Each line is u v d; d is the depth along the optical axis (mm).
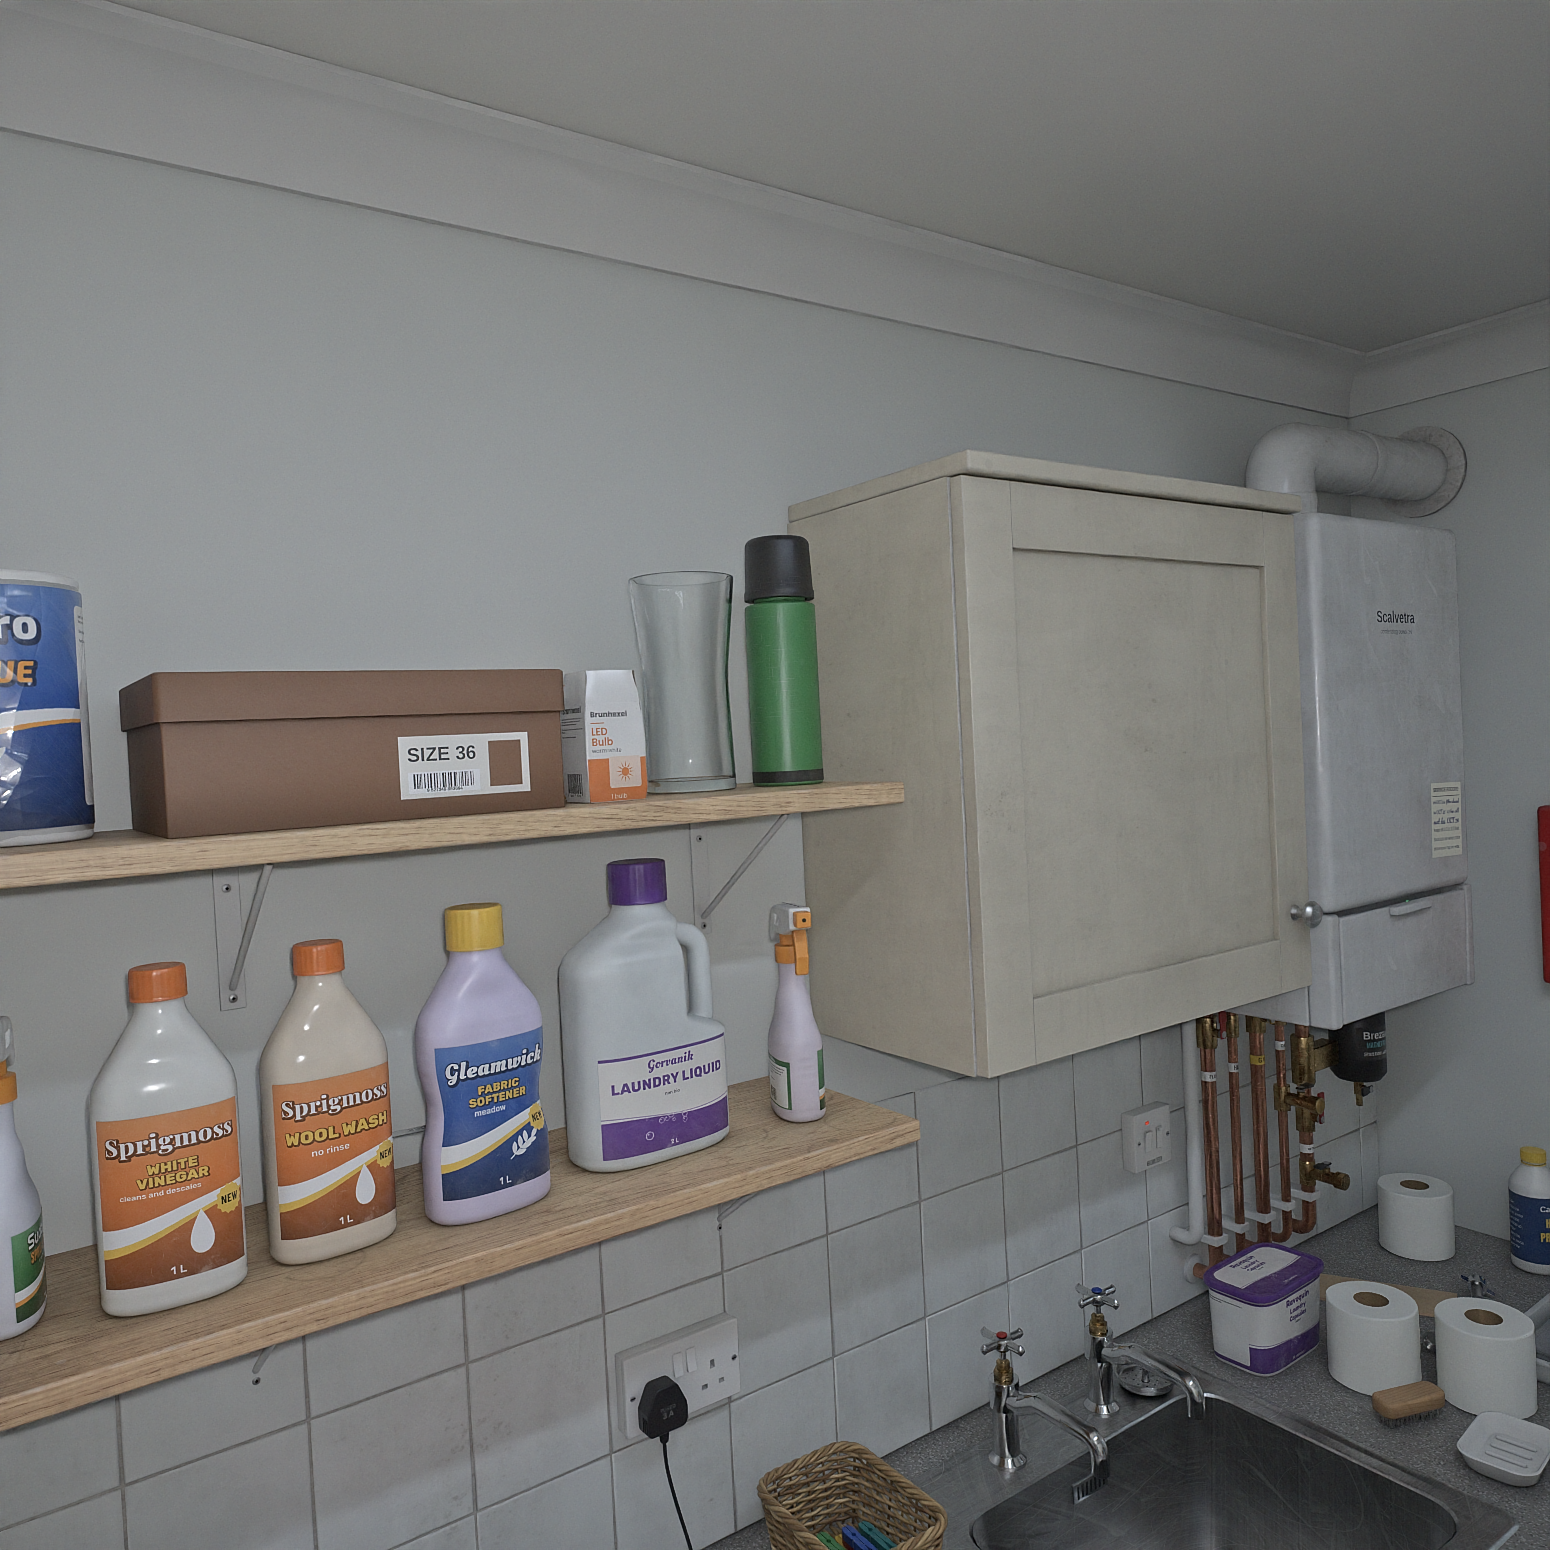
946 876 1255
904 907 1312
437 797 973
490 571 1233
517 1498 1232
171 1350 828
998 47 1090
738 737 1409
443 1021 1010
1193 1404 1470
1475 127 1286
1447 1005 2108
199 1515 1059
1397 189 1430
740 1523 1391
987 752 1225
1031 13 1040
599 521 1306
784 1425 1429
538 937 1259
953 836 1243
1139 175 1360
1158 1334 1790
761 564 1254
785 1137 1200
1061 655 1304
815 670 1272
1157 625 1402
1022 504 1260
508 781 1008
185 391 1068
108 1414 1019
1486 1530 1328
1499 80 1191
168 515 1059
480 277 1230
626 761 1097
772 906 1292
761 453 1433
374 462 1165
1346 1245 2056
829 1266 1474
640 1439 1316
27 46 976
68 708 887
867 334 1531
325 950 970
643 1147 1130
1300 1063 1988
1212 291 1743
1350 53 1129
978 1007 1229
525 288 1259
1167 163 1334
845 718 1379
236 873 1084
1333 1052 2020
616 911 1163
